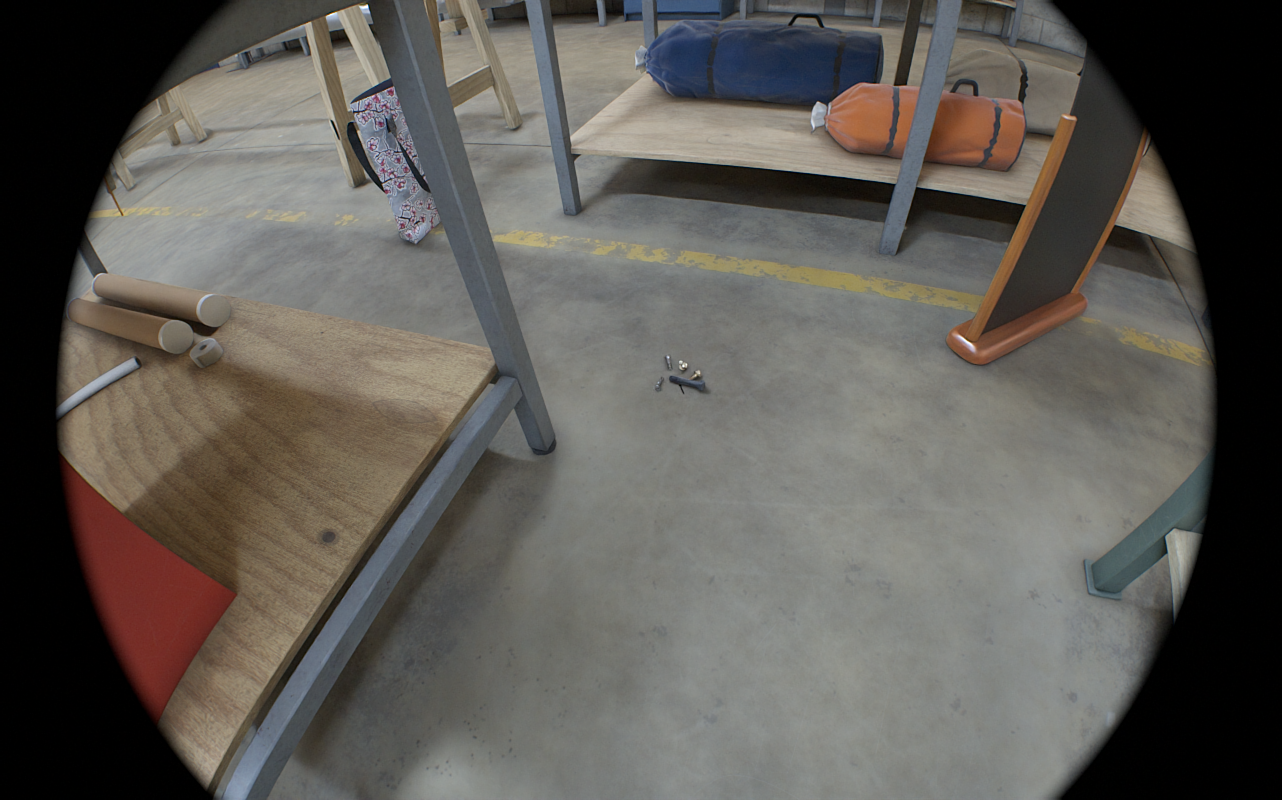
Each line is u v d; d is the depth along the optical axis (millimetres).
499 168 1851
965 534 763
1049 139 1324
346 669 693
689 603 732
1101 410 897
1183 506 507
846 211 1451
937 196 1492
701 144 1360
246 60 5096
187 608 479
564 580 770
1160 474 786
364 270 1438
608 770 594
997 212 1414
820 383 1002
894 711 609
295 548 581
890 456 874
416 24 432
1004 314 997
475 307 686
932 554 747
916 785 547
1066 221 855
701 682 658
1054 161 703
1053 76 1225
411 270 1411
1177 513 517
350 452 677
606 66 2764
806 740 598
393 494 625
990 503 794
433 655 704
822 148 1299
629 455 919
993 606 683
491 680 677
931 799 534
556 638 711
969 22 3243
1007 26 3089
